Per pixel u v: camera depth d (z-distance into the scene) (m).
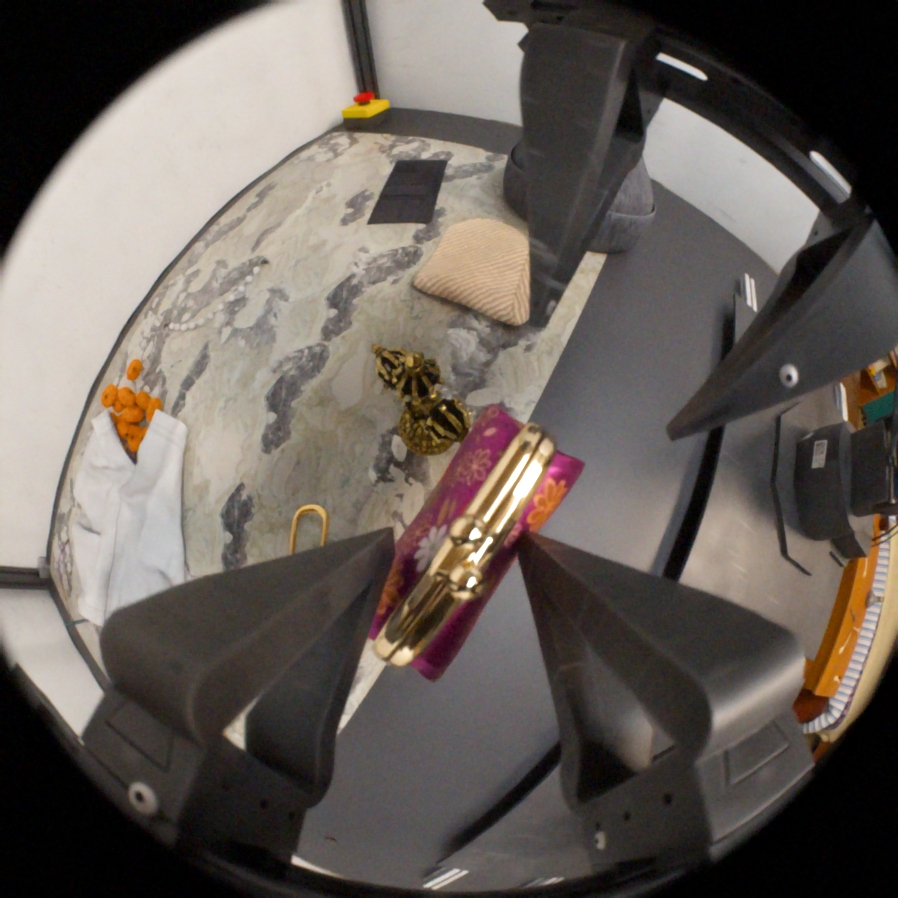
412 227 0.333
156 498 0.239
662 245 0.333
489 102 0.375
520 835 0.166
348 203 0.349
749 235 0.330
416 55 0.286
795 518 0.219
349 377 0.292
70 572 0.246
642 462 0.272
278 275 0.324
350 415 0.284
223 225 0.360
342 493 0.270
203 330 0.312
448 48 0.256
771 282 0.333
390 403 0.286
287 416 0.285
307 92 0.303
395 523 0.265
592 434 0.278
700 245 0.339
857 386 0.785
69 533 0.259
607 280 0.315
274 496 0.270
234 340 0.306
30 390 0.176
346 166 0.376
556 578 0.065
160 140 0.168
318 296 0.313
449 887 0.149
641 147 0.054
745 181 0.240
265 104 0.266
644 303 0.309
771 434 0.248
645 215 0.261
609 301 0.309
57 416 0.249
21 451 0.179
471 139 0.391
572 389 0.287
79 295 0.213
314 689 0.052
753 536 0.227
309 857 0.161
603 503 0.266
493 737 0.223
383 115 0.401
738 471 0.241
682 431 0.062
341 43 0.231
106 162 0.111
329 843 0.176
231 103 0.212
